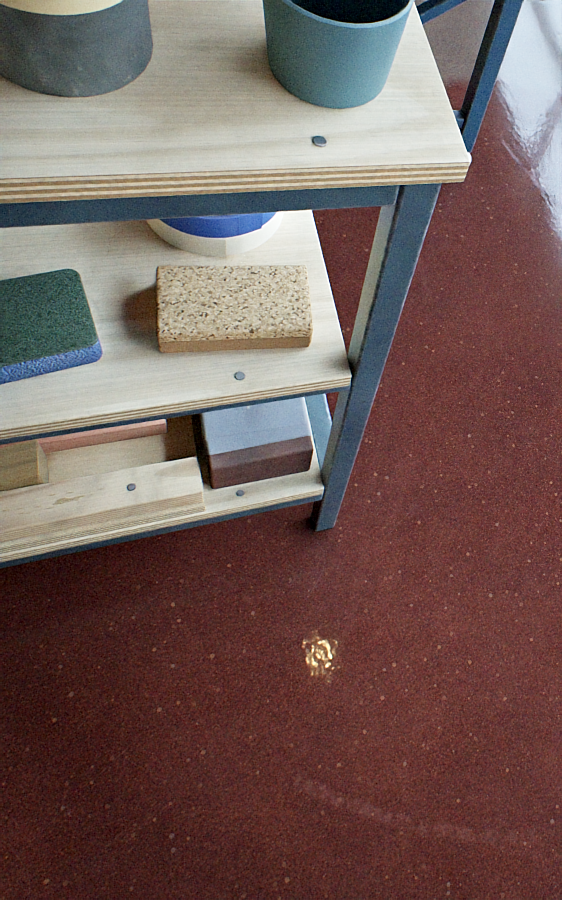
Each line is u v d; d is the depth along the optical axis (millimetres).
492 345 1226
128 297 615
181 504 785
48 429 562
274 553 975
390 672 952
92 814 798
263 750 872
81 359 570
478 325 1235
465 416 1151
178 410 600
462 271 1276
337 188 438
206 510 813
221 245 645
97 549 914
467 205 1346
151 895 783
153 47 415
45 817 785
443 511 1071
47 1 337
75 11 346
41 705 827
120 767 824
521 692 990
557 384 1230
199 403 601
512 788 934
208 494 821
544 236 1369
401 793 895
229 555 957
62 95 381
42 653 849
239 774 854
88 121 381
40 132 369
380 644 964
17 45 356
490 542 1071
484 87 1234
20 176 356
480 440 1140
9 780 790
